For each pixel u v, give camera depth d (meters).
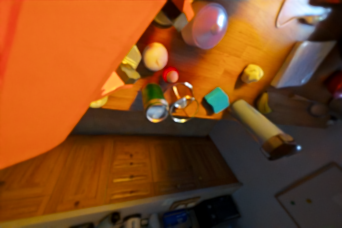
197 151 1.869
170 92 0.427
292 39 0.417
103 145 1.488
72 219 0.940
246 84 0.491
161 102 0.304
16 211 0.878
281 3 0.339
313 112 0.712
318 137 1.039
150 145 1.690
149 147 1.659
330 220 0.935
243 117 0.461
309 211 1.037
